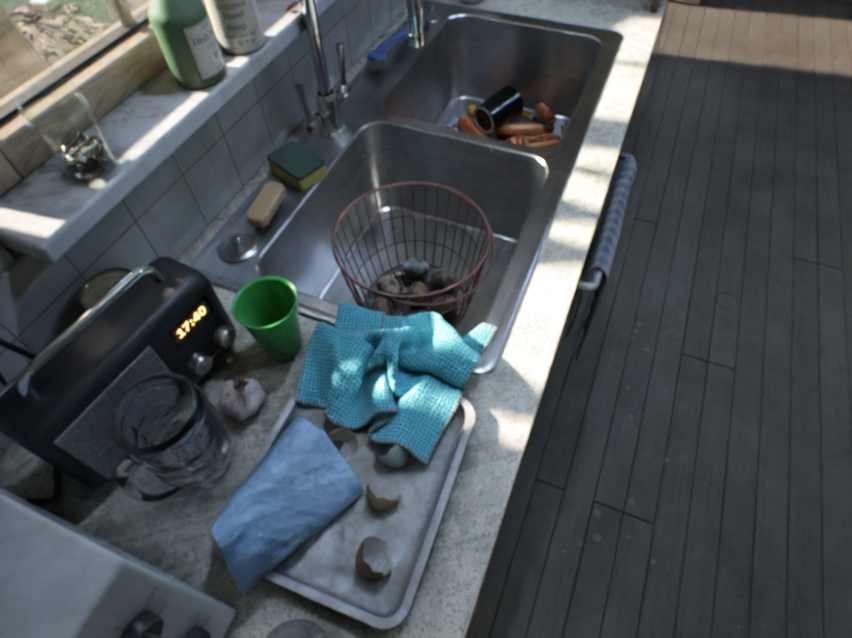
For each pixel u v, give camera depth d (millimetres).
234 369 740
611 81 1134
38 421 531
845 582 1378
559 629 1334
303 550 595
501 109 1289
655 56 2895
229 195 935
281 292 713
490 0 1366
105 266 736
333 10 1062
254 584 543
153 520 623
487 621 1348
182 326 636
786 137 2455
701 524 1471
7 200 624
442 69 1366
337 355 683
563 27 1270
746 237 2102
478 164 1055
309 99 1076
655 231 2129
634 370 1761
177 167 804
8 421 533
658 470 1563
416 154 1097
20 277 629
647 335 1840
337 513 606
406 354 718
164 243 826
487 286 1085
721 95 2665
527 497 1527
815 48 2899
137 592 377
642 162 2379
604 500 1517
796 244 2068
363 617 541
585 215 899
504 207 1108
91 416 564
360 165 1095
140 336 594
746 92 2675
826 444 1595
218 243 880
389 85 1143
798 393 1696
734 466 1564
